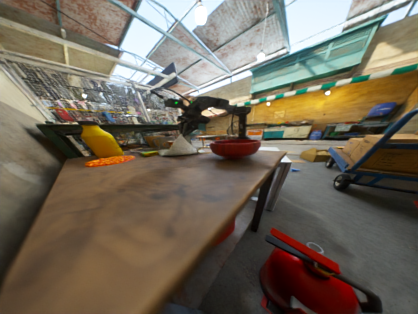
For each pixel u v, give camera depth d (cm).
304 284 22.2
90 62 219.6
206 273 33.1
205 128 717.4
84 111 196.1
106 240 7.9
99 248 7.3
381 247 48.5
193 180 16.8
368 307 20.5
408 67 194.3
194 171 20.6
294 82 356.1
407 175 60.8
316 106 372.6
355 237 53.4
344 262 44.1
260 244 53.0
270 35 306.3
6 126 28.4
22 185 17.8
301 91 287.5
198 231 8.1
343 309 19.3
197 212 10.0
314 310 20.5
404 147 54.3
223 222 8.8
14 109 46.3
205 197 12.2
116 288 5.3
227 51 363.6
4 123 28.7
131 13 210.7
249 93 470.2
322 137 403.9
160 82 312.2
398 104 284.1
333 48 278.0
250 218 52.3
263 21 270.0
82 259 6.7
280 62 346.0
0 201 12.8
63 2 211.4
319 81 332.8
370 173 68.8
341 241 52.0
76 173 24.1
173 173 20.3
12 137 26.8
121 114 244.1
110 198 13.3
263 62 408.4
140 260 6.5
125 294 5.1
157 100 280.5
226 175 17.8
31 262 6.7
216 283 40.5
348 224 60.5
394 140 60.0
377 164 67.9
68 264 6.5
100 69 243.6
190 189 14.2
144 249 7.1
